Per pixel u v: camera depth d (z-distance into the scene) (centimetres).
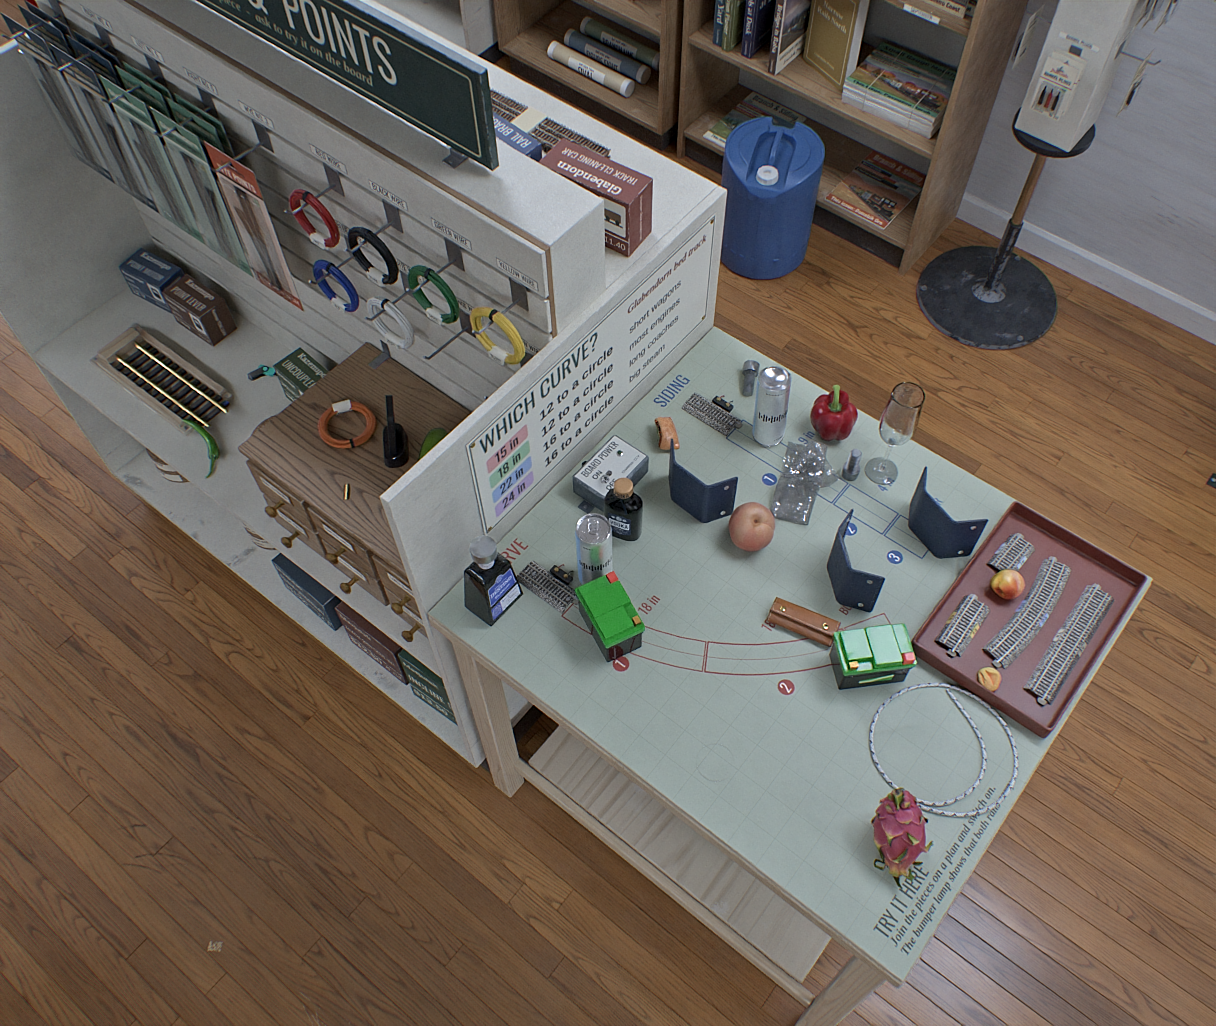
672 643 177.3
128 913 237.4
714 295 206.1
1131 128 294.9
